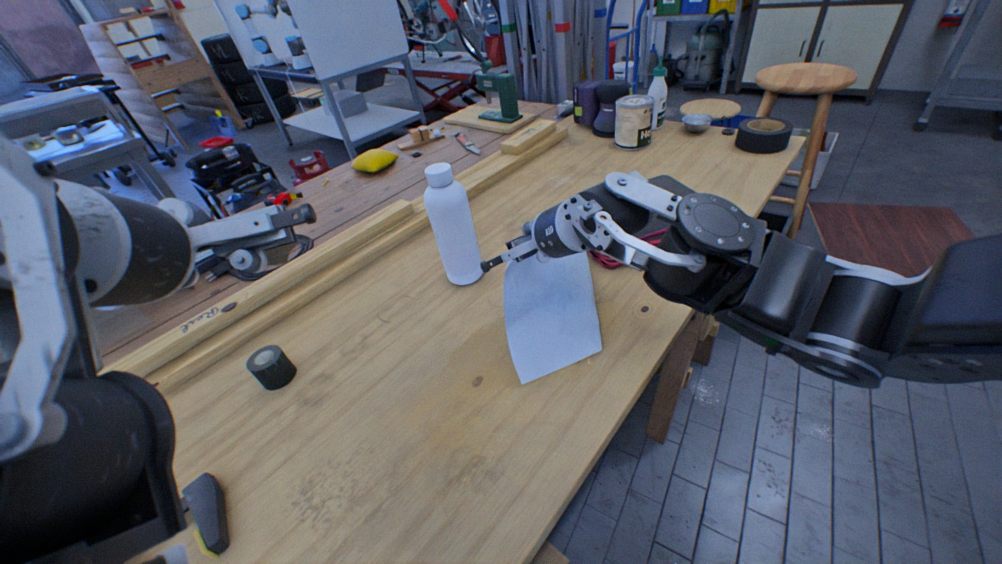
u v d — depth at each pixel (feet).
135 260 0.590
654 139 3.727
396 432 1.729
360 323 2.293
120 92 14.229
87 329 0.504
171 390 2.076
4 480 0.322
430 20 11.134
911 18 9.686
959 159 7.590
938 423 3.979
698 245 1.008
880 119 9.311
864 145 8.465
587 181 3.261
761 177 2.965
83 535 0.423
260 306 2.388
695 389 4.603
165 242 0.654
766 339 1.069
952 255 0.733
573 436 1.614
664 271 1.134
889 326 0.969
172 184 11.956
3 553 0.337
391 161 4.253
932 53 9.784
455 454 1.617
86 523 0.409
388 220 2.881
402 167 4.224
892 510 3.475
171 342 2.102
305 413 1.864
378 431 1.743
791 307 0.981
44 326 0.330
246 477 1.657
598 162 3.504
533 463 1.551
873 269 1.005
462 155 4.268
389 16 10.146
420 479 1.559
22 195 0.355
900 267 5.573
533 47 16.256
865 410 4.169
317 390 1.959
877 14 9.002
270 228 0.774
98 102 5.269
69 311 0.342
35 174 0.467
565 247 1.303
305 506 1.535
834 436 4.009
